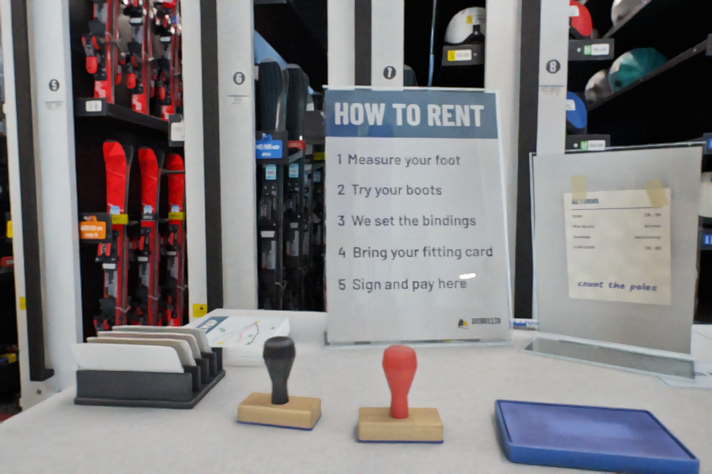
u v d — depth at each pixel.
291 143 2.106
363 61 1.485
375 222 0.540
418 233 0.542
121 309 1.946
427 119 0.562
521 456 0.289
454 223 0.547
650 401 0.381
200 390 0.385
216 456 0.299
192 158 1.652
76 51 1.921
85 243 1.984
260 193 2.071
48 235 1.752
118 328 0.412
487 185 0.556
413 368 0.315
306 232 2.354
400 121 0.559
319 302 2.635
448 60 1.583
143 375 0.369
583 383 0.419
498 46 1.484
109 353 0.363
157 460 0.294
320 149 2.624
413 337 0.525
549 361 0.476
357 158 0.548
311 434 0.327
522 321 0.597
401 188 0.548
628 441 0.297
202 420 0.348
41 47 1.700
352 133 0.552
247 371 0.448
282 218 1.885
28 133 1.664
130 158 1.994
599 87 2.477
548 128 1.482
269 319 0.570
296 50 2.240
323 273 2.645
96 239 1.812
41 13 1.690
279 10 1.771
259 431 0.331
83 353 0.366
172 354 0.358
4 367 2.250
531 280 1.463
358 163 0.548
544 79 1.473
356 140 0.551
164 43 2.346
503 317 0.536
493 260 0.545
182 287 2.458
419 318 0.528
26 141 1.668
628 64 2.145
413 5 1.726
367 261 0.533
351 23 1.542
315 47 2.196
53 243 1.752
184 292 2.487
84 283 1.980
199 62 1.623
